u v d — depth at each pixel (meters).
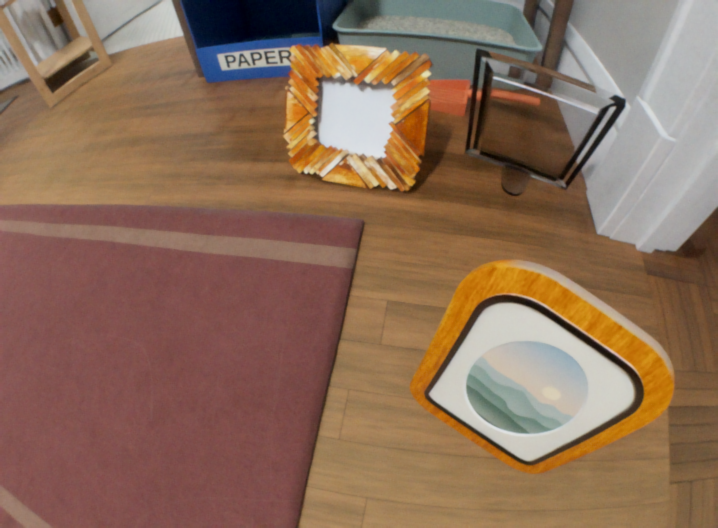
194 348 0.413
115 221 0.529
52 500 0.307
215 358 0.405
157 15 1.259
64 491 0.316
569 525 0.286
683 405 0.328
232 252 0.476
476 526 0.300
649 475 0.295
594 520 0.283
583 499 0.298
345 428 0.363
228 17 0.745
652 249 0.435
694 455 0.293
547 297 0.187
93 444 0.351
